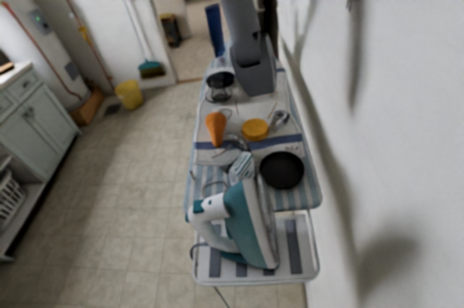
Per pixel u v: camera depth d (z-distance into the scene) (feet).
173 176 5.916
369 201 1.456
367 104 1.383
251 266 1.616
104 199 5.722
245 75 1.597
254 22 1.426
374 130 1.329
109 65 8.276
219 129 2.326
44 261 4.724
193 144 2.434
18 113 5.199
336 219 2.179
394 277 1.150
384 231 1.260
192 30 13.006
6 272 4.660
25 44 5.914
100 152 6.973
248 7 1.377
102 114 8.425
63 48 7.007
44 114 6.032
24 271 4.618
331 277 2.358
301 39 2.878
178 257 4.496
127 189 5.841
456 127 0.723
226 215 1.148
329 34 1.868
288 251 1.647
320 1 1.938
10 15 5.443
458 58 0.692
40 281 4.421
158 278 4.246
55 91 7.099
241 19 1.398
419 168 0.931
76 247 4.881
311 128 2.964
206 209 1.173
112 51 7.852
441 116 0.783
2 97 4.834
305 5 2.433
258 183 1.004
